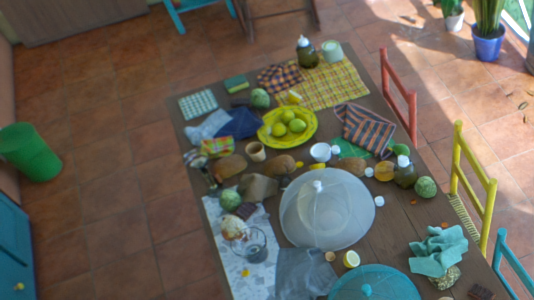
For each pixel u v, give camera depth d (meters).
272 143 2.236
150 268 2.763
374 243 2.012
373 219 2.070
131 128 3.289
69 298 2.651
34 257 2.756
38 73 3.543
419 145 3.288
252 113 2.352
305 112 2.339
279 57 3.689
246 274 1.912
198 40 3.766
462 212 2.472
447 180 3.149
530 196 3.107
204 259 2.804
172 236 2.873
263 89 2.427
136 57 3.652
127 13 3.849
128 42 3.738
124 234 2.869
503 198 3.092
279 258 1.958
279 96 2.416
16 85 3.475
